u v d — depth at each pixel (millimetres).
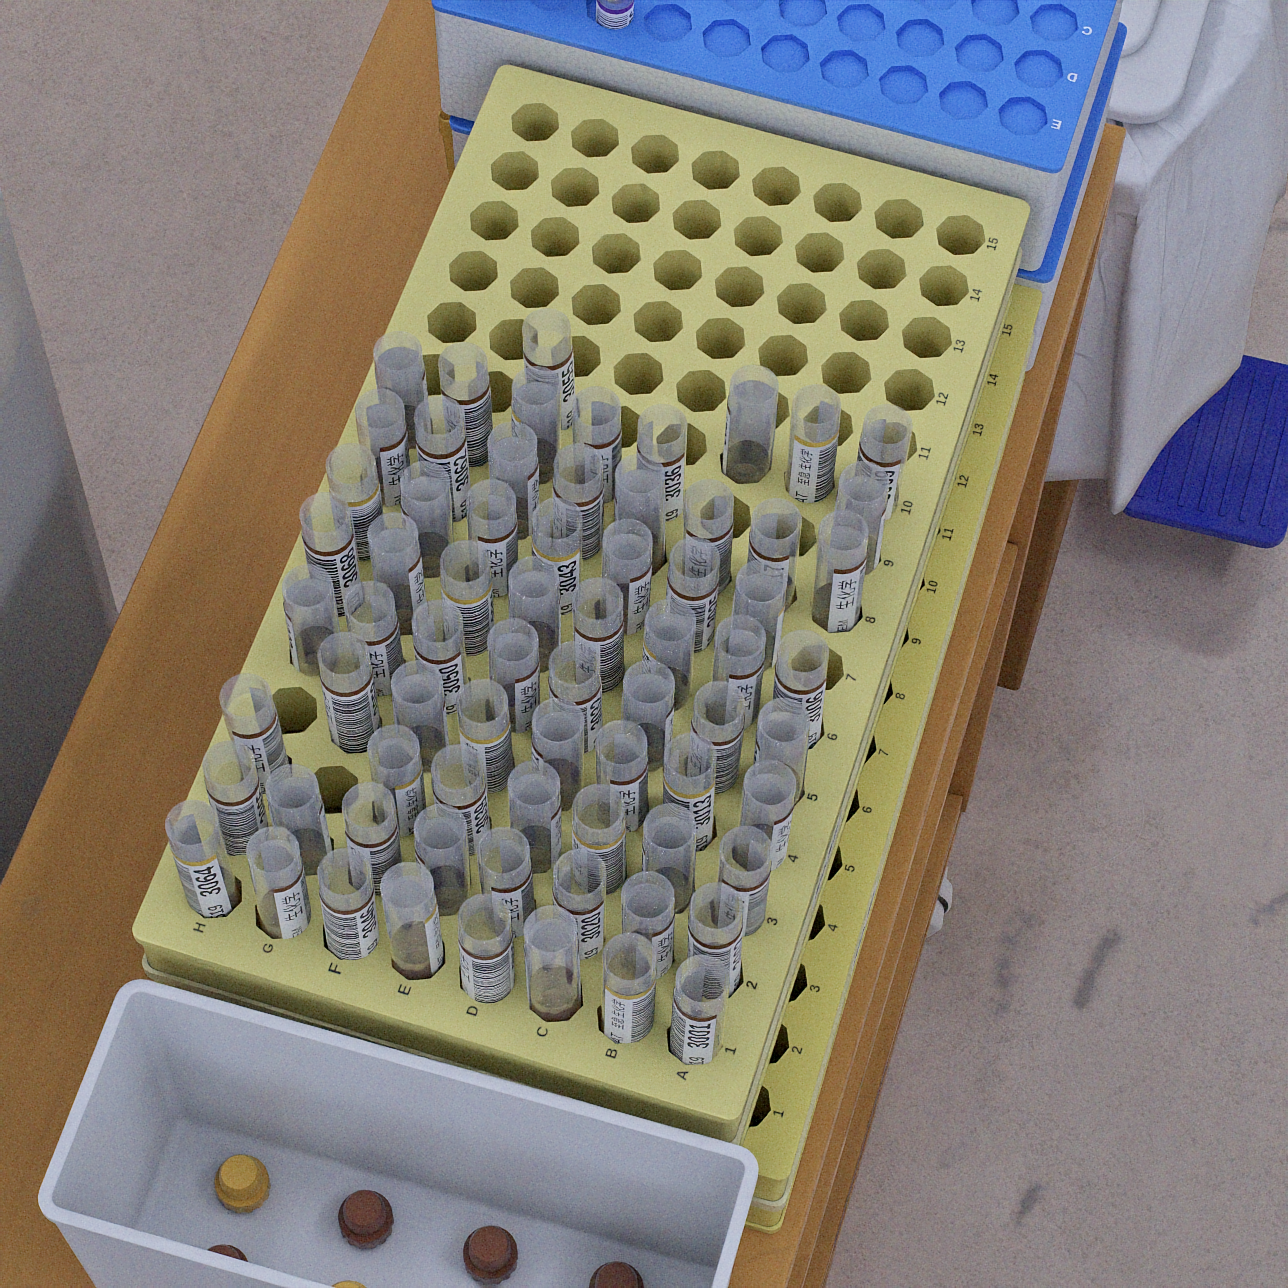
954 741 1471
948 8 1133
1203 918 1829
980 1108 1774
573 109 1127
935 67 1117
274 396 1202
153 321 2010
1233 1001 1806
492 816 999
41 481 1328
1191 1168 1760
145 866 1112
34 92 2092
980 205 1109
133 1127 1015
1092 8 1130
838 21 1130
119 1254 963
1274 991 1809
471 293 1090
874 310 1094
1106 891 1836
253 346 1212
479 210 1110
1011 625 1747
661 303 1091
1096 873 1841
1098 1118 1772
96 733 1136
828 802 1003
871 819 1062
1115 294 1436
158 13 2123
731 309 1088
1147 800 1863
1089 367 1485
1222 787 1868
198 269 2029
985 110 1108
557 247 1121
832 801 1003
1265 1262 1735
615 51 1119
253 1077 1012
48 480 1336
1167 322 1442
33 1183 1058
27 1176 1059
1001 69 1117
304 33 2117
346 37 2116
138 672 1147
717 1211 996
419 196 1245
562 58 1132
